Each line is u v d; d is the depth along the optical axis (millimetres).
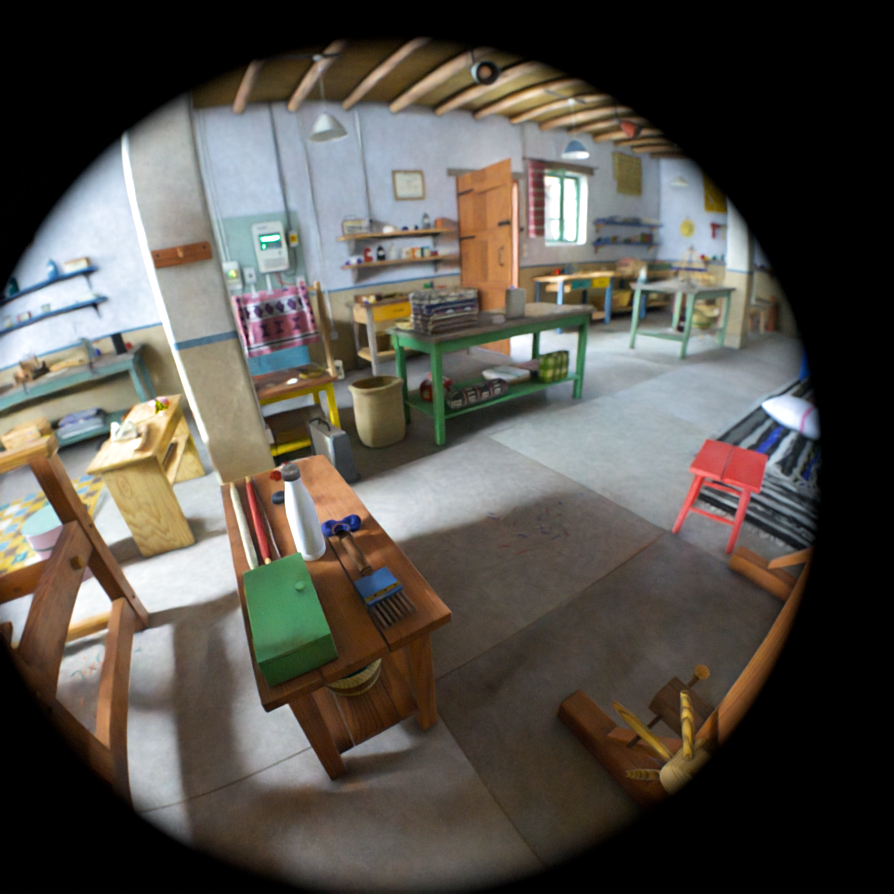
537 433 2551
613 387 3193
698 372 3371
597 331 5306
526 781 847
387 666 1051
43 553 1533
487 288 4395
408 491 2087
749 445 2087
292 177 3541
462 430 2727
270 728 1036
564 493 1908
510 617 1299
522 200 4797
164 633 1375
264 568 815
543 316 2485
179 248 1341
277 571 802
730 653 1025
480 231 4183
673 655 1071
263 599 735
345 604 800
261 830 792
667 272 5891
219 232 3446
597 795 783
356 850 749
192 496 2303
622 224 5648
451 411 2532
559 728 950
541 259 5323
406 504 1978
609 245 5822
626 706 967
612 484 1928
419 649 816
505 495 1952
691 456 2072
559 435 2490
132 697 1134
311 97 3224
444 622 756
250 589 762
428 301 2133
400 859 724
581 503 1819
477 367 4162
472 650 1205
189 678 1197
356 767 926
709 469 1349
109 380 3517
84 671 1218
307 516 866
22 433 2895
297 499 845
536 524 1722
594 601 1307
